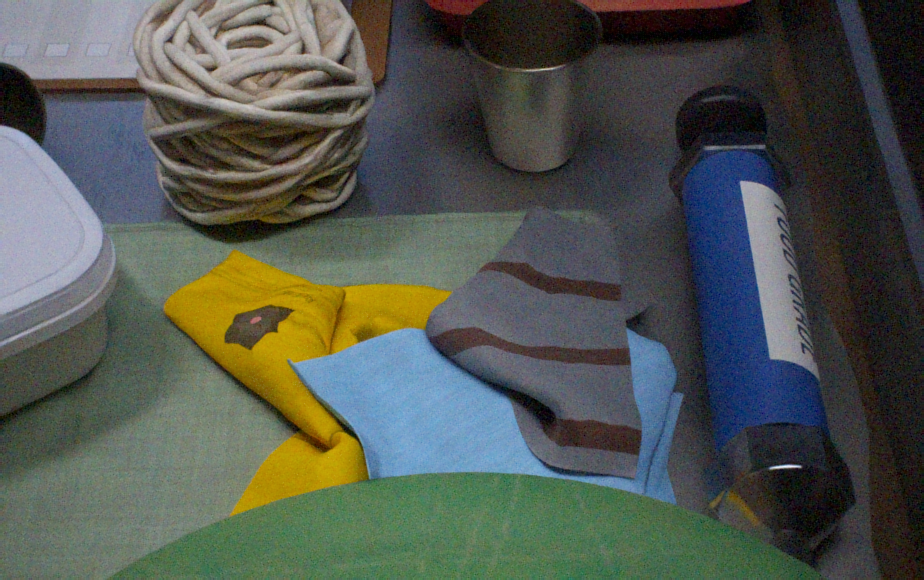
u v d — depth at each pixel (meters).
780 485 0.704
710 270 0.808
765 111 0.964
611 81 0.988
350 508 0.451
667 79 0.988
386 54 1.008
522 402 0.783
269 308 0.819
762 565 0.434
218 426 0.798
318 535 0.445
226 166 0.865
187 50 0.859
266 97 0.838
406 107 0.975
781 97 0.972
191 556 0.441
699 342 0.832
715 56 1.004
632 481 0.745
